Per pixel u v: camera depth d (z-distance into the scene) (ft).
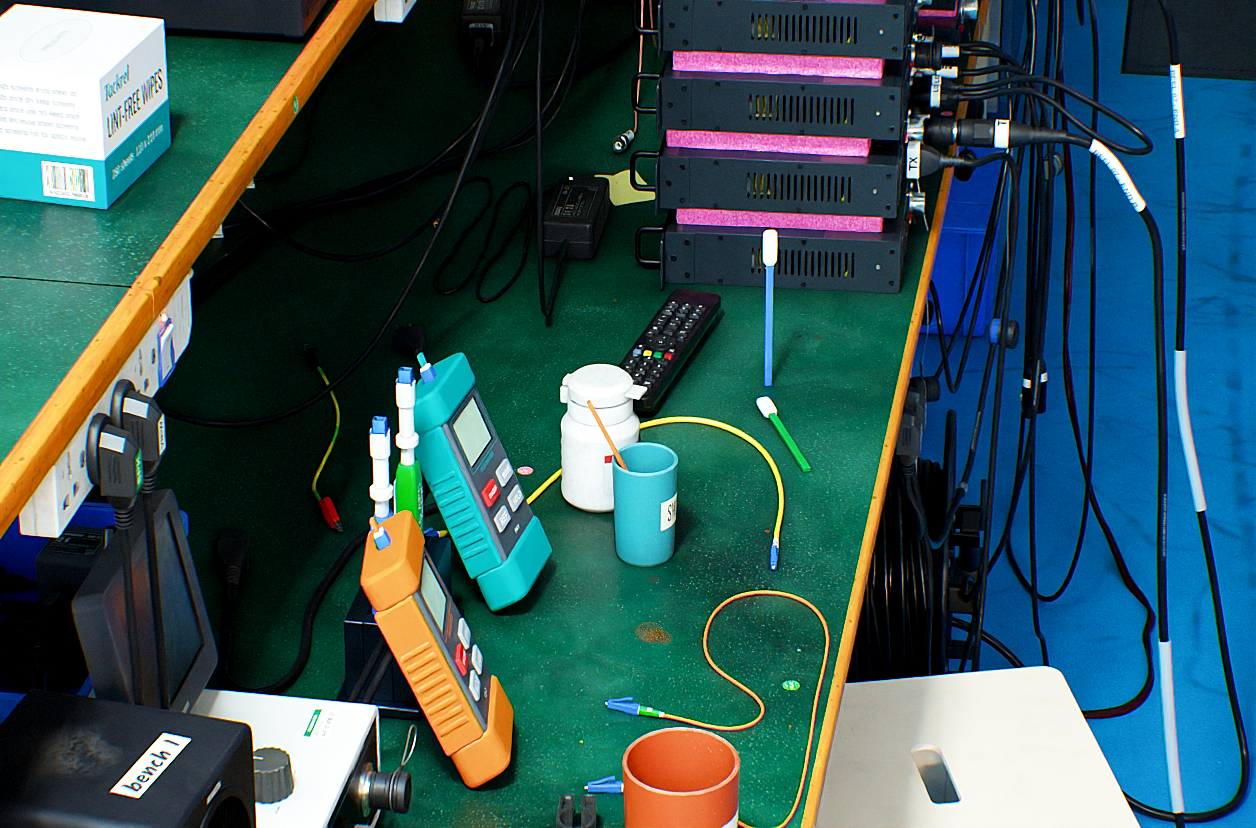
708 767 7.264
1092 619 13.383
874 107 9.847
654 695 7.982
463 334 9.809
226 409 9.379
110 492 6.421
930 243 10.377
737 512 8.805
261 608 8.374
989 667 13.055
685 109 9.929
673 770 7.287
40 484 6.216
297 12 7.942
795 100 9.875
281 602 8.400
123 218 7.048
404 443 8.030
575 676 8.064
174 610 7.189
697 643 8.199
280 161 11.021
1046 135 10.298
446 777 7.669
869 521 8.758
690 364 9.613
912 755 9.636
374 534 7.520
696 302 9.807
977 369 15.442
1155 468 14.544
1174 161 17.666
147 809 6.224
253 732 7.280
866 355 9.655
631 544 8.530
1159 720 12.701
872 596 11.787
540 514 8.805
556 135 11.207
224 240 10.441
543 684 8.032
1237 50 19.103
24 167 7.110
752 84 9.878
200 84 7.750
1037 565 13.781
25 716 6.523
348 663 7.899
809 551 8.612
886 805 9.240
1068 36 19.380
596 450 8.735
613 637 8.229
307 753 7.201
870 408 9.348
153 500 7.204
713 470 9.021
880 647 11.821
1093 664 13.071
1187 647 13.183
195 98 7.670
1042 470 14.536
